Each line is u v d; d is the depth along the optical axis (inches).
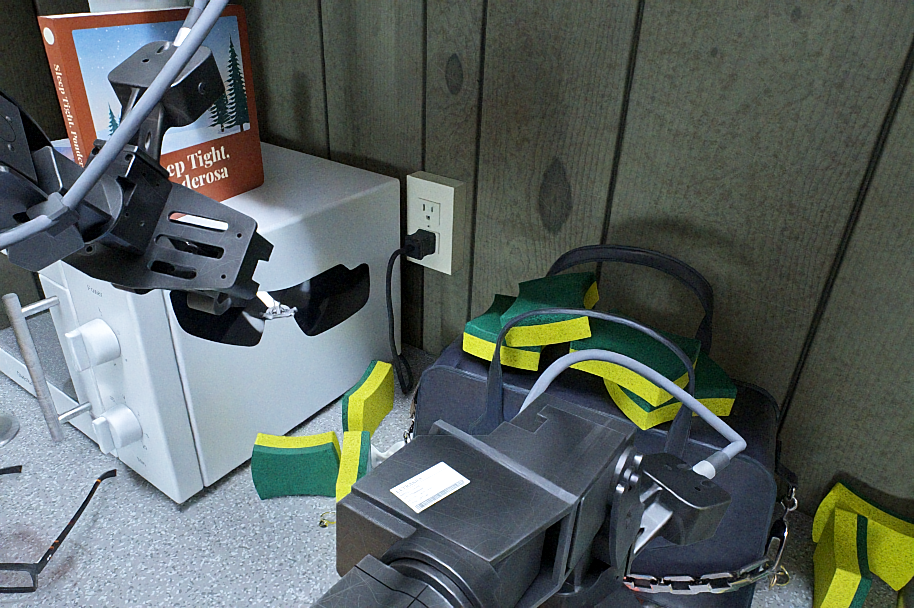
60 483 27.08
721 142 23.47
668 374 18.58
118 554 24.09
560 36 25.41
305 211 26.52
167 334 22.55
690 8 22.36
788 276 23.92
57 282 23.84
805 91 21.33
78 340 22.02
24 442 29.17
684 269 21.53
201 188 26.00
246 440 27.46
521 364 21.58
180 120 14.12
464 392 22.28
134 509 26.00
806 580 24.16
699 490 13.82
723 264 25.16
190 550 24.36
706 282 21.59
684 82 23.41
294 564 23.98
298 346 28.35
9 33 35.50
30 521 25.29
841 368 24.10
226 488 27.17
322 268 28.08
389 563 7.95
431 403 23.15
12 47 35.82
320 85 33.86
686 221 25.35
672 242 26.02
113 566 23.63
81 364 22.38
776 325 24.88
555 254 29.48
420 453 9.22
